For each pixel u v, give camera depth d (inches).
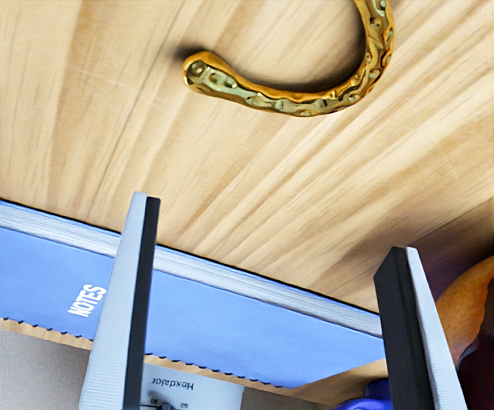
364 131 6.79
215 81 5.72
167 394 27.16
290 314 11.18
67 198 8.84
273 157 7.48
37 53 5.81
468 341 8.03
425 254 9.46
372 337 11.82
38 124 7.06
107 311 2.83
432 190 7.77
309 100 6.05
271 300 10.94
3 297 11.79
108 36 5.57
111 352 2.73
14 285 11.11
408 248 3.78
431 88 5.95
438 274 10.06
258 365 14.47
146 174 8.09
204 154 7.54
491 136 6.54
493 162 7.00
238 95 5.93
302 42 5.53
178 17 5.30
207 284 10.41
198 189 8.37
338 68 5.84
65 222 9.38
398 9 4.99
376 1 4.66
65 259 9.80
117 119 6.93
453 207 8.08
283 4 5.07
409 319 3.50
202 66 5.59
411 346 3.41
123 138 7.30
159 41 5.63
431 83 5.88
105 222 9.51
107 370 2.68
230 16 5.26
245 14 5.23
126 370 2.76
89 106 6.70
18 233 8.98
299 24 5.30
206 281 10.41
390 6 4.84
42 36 5.56
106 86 6.34
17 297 11.72
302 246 9.71
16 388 35.64
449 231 8.70
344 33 5.36
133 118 6.90
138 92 6.43
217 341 13.12
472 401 7.97
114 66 6.02
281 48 5.64
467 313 8.12
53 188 8.58
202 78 5.63
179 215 9.12
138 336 2.86
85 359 37.70
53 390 36.61
